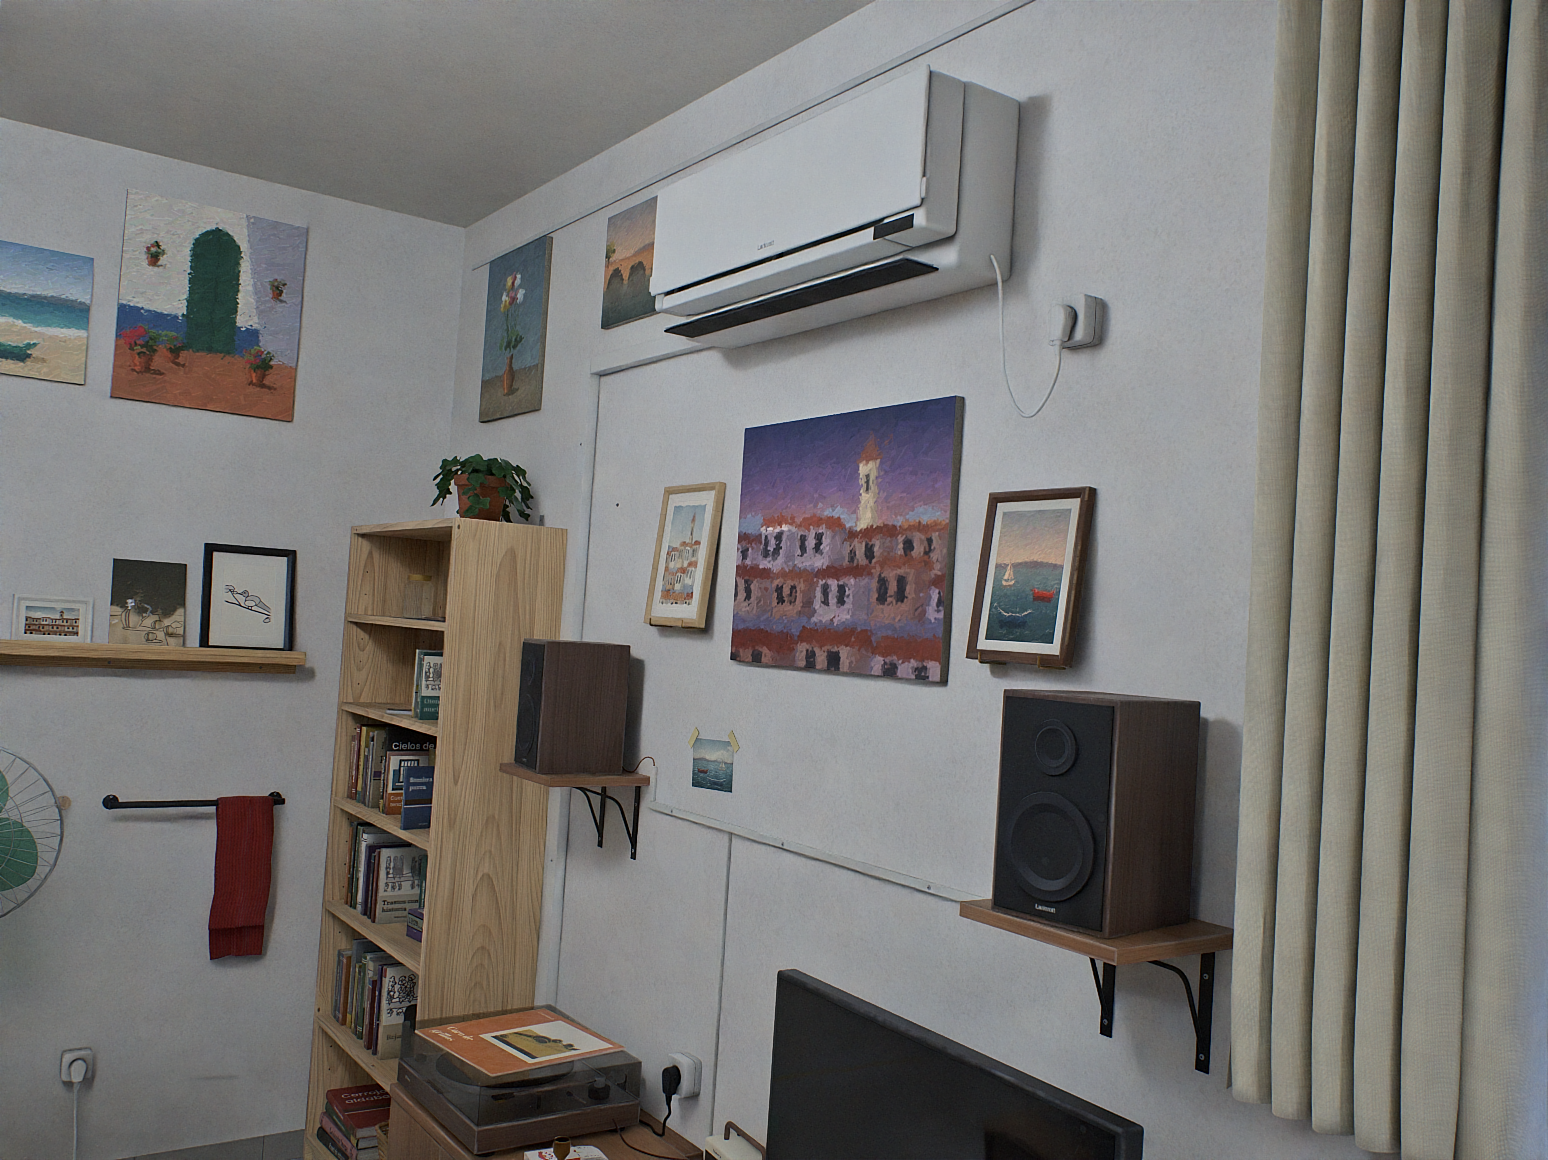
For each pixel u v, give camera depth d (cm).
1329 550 137.3
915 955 211.3
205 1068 358.0
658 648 285.5
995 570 199.5
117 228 344.3
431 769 329.2
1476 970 123.8
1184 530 174.7
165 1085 352.2
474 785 312.3
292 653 360.4
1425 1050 124.1
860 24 242.2
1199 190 176.8
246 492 363.2
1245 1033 139.8
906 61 229.6
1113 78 190.8
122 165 344.8
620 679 283.2
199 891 356.8
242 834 355.6
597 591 310.8
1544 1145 126.1
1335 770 132.9
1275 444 142.1
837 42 247.7
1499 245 126.1
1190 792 165.2
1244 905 140.6
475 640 312.2
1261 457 142.8
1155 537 178.5
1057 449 194.3
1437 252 129.2
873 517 225.4
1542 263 123.0
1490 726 123.7
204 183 356.4
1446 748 125.0
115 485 344.4
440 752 307.4
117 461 344.6
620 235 310.7
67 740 338.3
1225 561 169.1
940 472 212.2
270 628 363.2
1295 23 144.1
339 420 377.7
